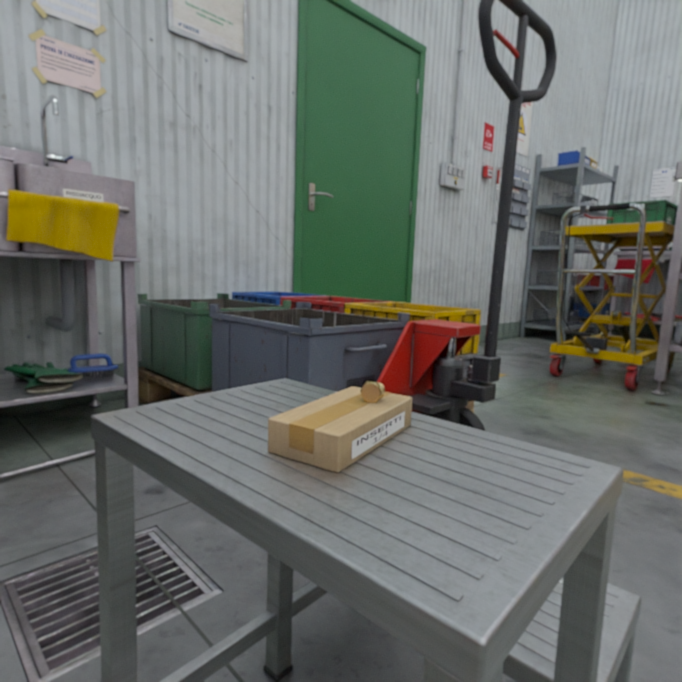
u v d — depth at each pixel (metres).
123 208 1.475
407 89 3.119
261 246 2.481
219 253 2.318
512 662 0.471
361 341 1.350
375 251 3.105
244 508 0.307
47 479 1.295
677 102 5.031
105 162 1.917
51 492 1.224
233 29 2.221
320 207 2.730
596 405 2.256
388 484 0.341
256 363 1.400
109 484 0.468
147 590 0.871
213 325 1.567
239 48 2.253
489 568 0.248
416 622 0.221
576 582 0.394
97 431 0.464
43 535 1.033
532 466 0.384
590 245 2.860
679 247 2.400
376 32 2.862
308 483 0.338
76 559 0.956
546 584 0.256
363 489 0.332
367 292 3.102
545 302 5.092
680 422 2.035
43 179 1.372
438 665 0.215
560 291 2.728
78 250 1.391
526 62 4.134
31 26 1.702
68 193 1.419
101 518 0.480
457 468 0.374
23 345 1.808
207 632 0.774
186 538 1.035
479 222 3.960
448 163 3.450
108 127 1.909
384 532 0.277
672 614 0.861
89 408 1.932
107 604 0.487
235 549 1.000
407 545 0.266
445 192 3.570
